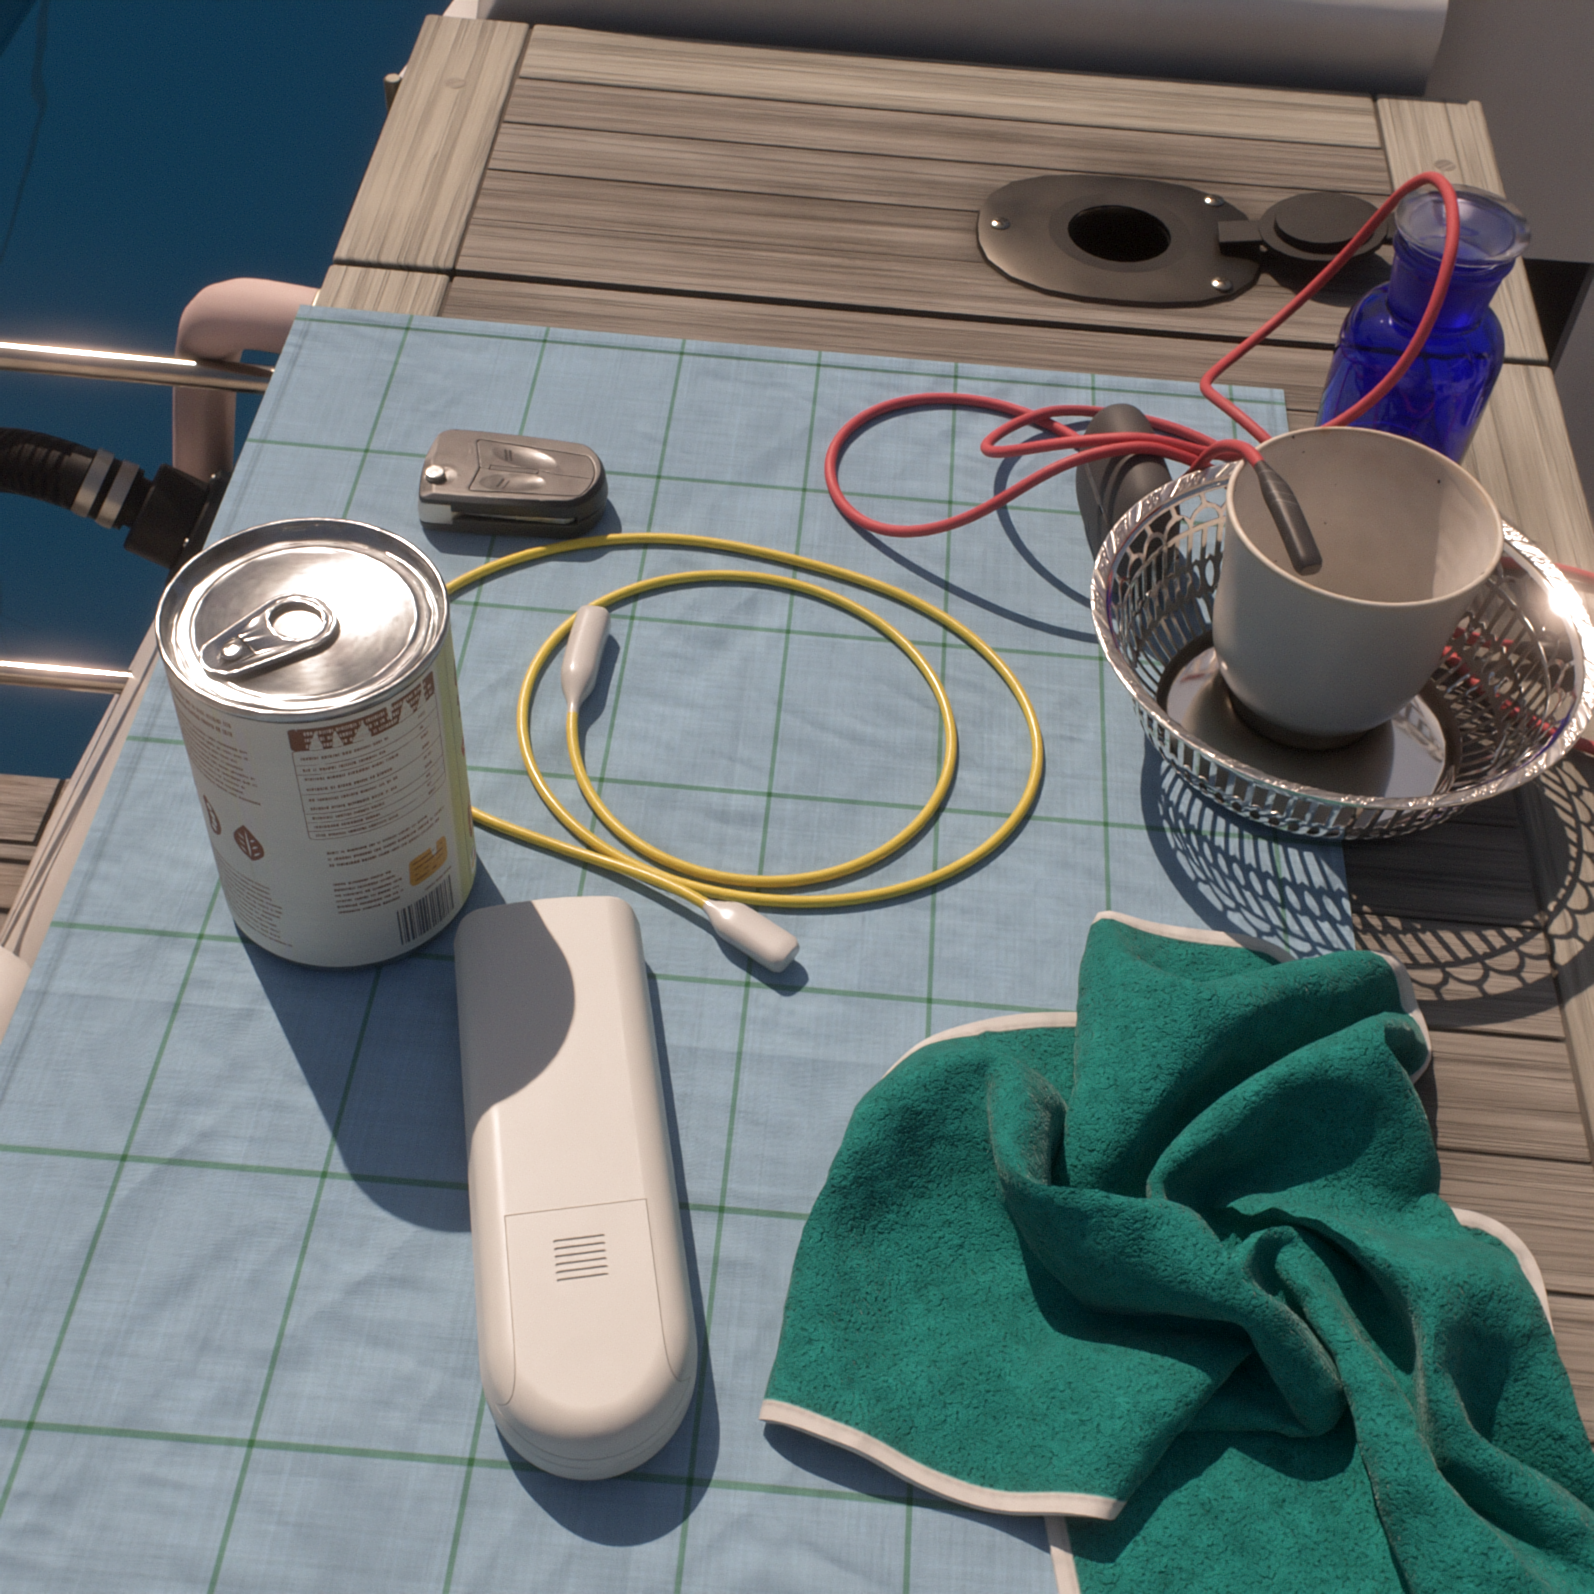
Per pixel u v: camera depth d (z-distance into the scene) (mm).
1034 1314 542
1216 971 621
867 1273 543
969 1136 560
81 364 1293
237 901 596
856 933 626
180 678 527
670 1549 499
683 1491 509
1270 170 926
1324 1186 566
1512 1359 516
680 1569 496
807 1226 545
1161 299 853
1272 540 697
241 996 600
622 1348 505
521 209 878
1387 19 964
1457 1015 619
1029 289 857
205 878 628
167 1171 560
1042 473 704
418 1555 495
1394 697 660
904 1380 524
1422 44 970
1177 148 935
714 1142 575
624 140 917
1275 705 668
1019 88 963
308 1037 591
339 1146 568
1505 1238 566
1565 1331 553
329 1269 544
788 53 973
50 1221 549
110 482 1309
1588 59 1020
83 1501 500
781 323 834
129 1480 504
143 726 668
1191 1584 498
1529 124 1047
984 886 641
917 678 701
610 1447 495
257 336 1194
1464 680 698
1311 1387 513
